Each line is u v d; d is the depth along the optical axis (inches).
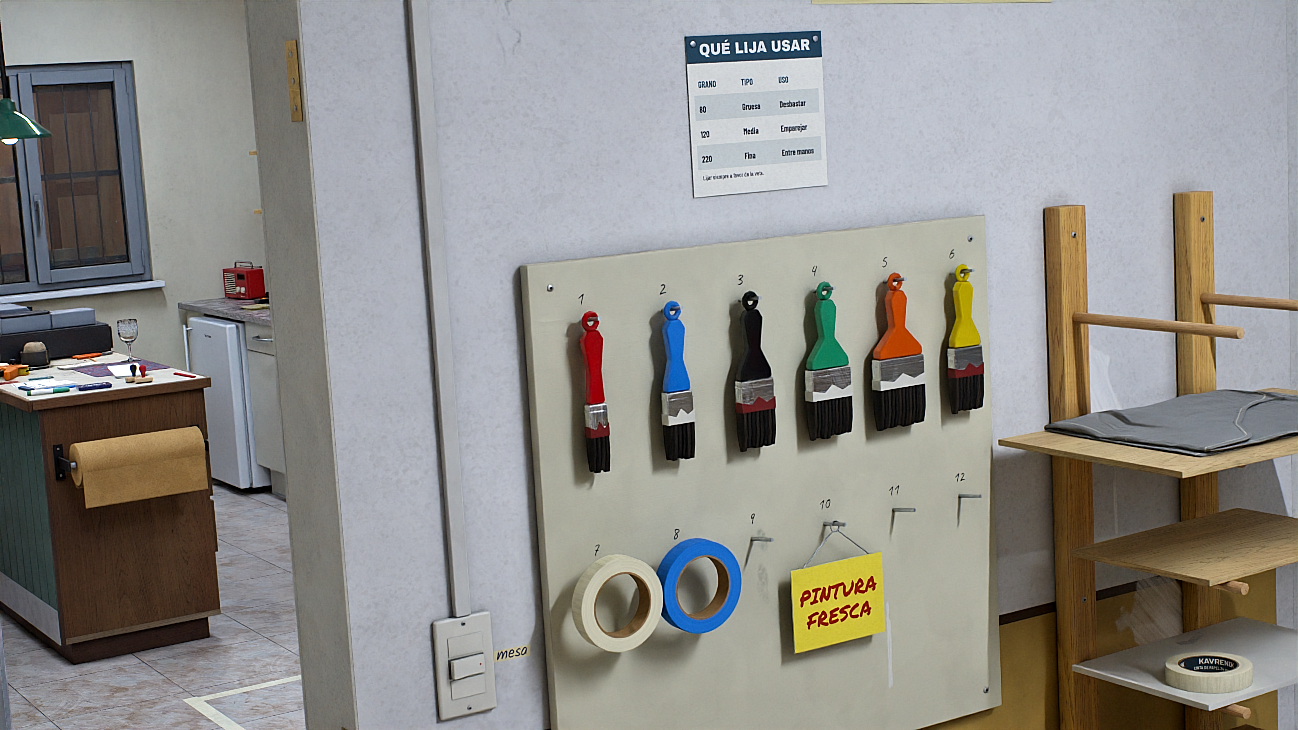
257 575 306.11
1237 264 118.51
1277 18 118.48
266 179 90.99
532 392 92.70
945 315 105.53
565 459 93.71
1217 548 107.89
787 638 101.75
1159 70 113.60
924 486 105.80
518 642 94.18
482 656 92.60
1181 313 115.54
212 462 380.11
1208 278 115.29
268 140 90.18
